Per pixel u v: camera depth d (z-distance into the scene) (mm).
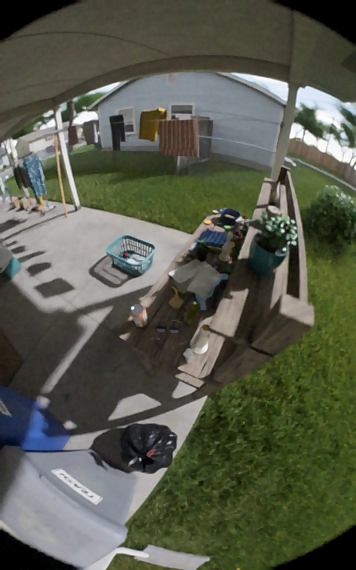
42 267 2275
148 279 2159
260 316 415
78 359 1515
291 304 271
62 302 1914
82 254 2438
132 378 1447
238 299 447
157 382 1436
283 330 285
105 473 682
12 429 456
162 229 2811
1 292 1955
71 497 268
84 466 626
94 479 536
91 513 224
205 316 902
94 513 234
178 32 343
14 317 1727
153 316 899
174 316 899
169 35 386
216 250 1199
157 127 1514
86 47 363
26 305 1853
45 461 424
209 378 709
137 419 1220
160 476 898
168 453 848
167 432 948
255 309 428
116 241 2231
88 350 1583
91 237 2693
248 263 511
